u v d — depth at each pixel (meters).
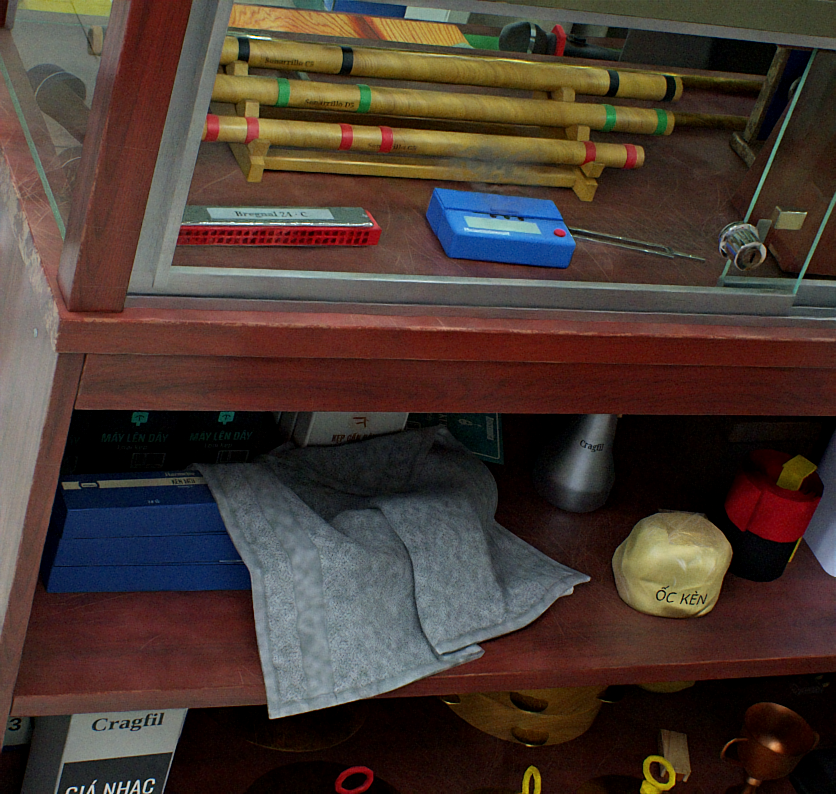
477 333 1.522
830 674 2.440
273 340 1.463
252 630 1.746
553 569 1.910
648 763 2.116
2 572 1.561
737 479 1.972
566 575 1.895
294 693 1.702
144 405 1.471
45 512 1.502
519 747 2.206
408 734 2.178
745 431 2.044
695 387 1.646
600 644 1.853
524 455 2.069
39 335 1.466
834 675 2.433
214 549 1.748
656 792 2.117
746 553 1.979
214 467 1.741
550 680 1.814
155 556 1.729
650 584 1.886
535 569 1.907
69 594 1.723
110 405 1.461
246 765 2.078
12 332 1.541
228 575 1.768
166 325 1.423
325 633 1.712
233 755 2.085
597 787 2.178
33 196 1.511
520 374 1.573
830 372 1.687
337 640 1.714
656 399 1.639
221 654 1.711
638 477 2.090
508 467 2.044
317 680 1.710
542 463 2.008
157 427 1.858
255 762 2.085
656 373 1.621
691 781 2.233
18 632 1.567
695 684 2.372
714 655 1.883
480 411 1.584
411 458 1.925
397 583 1.770
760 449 2.069
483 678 1.782
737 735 2.316
